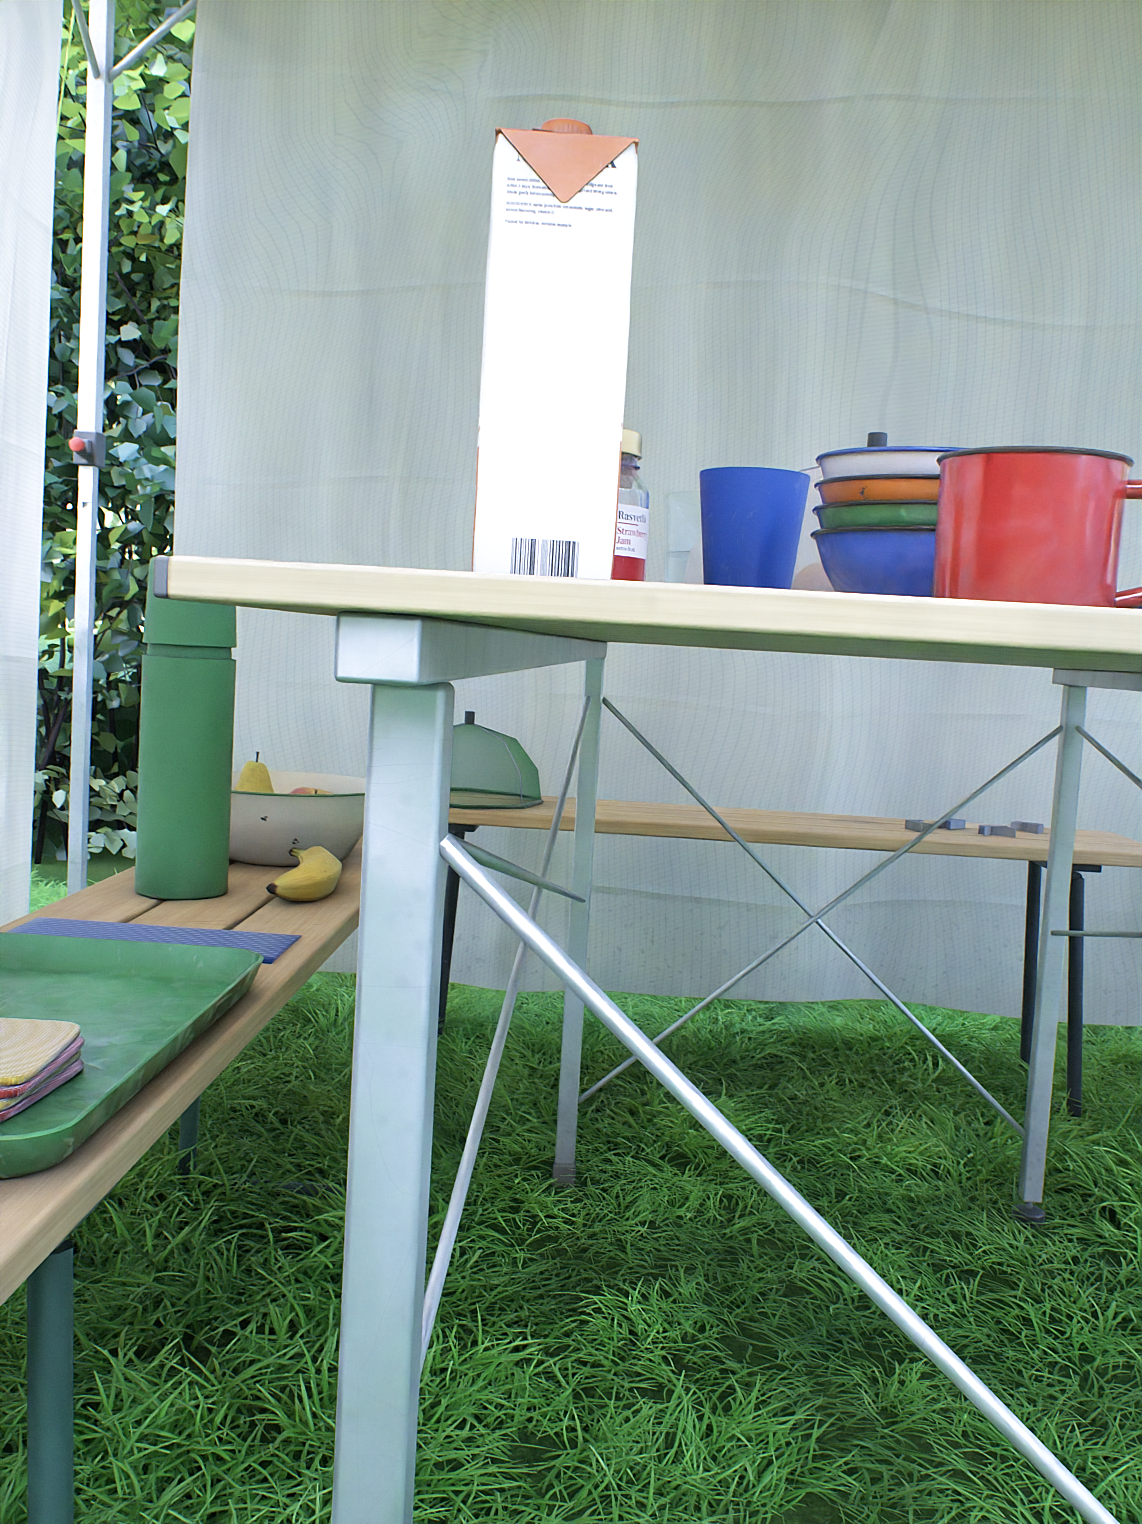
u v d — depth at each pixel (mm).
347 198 2354
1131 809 2345
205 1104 1932
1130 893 2361
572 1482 1108
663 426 2348
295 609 424
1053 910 1666
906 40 2273
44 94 2099
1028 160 2259
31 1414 645
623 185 650
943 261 2307
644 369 2351
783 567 925
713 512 925
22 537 2176
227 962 969
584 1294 1419
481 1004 2411
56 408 3364
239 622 2421
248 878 1379
